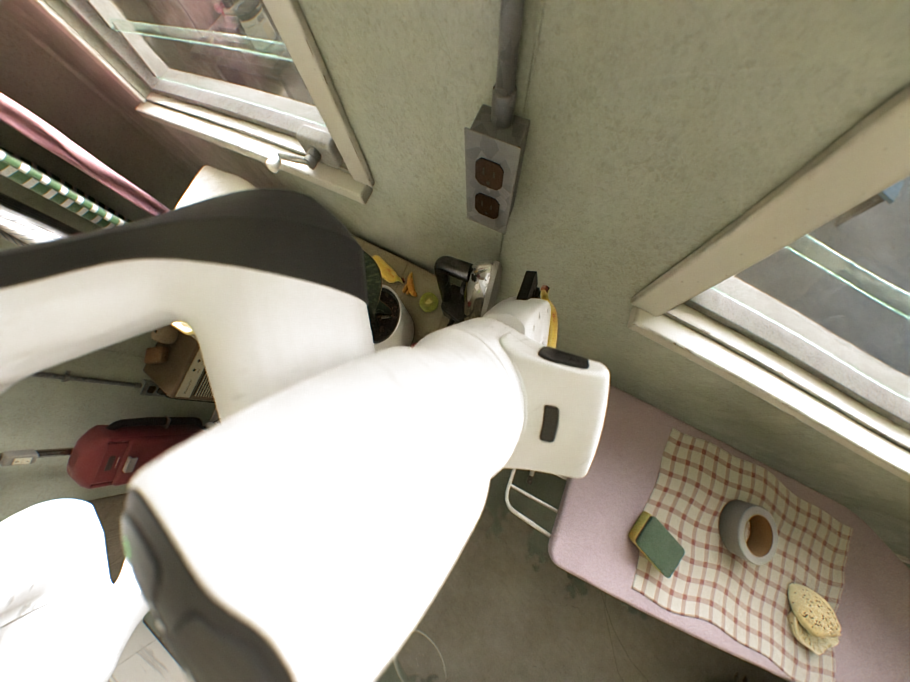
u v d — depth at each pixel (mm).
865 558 417
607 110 187
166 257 90
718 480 483
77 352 91
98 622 255
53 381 751
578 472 140
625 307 384
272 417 59
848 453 361
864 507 485
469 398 96
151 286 90
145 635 1200
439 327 590
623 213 255
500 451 116
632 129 189
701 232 226
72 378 790
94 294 79
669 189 211
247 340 103
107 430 859
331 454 55
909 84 97
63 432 810
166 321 111
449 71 221
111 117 694
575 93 189
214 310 99
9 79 511
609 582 462
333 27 229
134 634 1173
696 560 454
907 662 375
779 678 992
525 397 136
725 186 184
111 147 720
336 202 575
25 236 399
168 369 980
